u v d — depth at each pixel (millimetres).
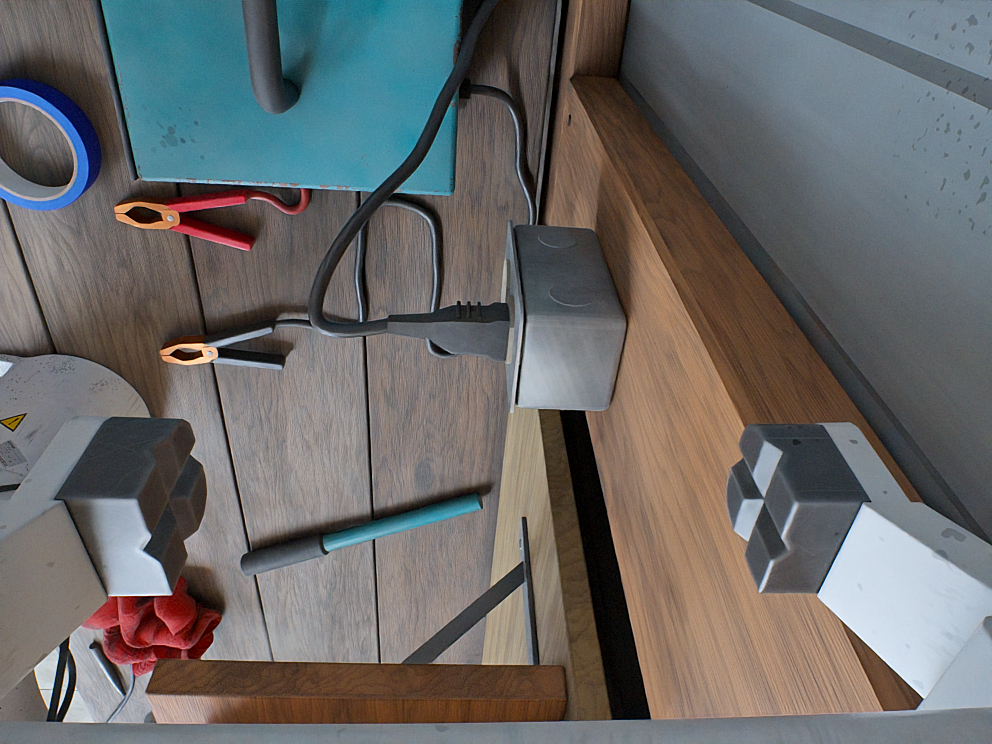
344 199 583
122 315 639
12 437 585
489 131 555
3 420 599
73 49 507
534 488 488
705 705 205
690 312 235
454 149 398
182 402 700
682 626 228
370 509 799
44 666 2505
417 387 700
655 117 426
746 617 180
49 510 76
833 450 90
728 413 198
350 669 335
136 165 396
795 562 89
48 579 79
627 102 453
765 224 264
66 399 632
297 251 609
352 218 337
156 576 86
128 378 681
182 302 634
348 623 922
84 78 519
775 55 259
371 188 409
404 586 881
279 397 701
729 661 190
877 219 193
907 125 181
